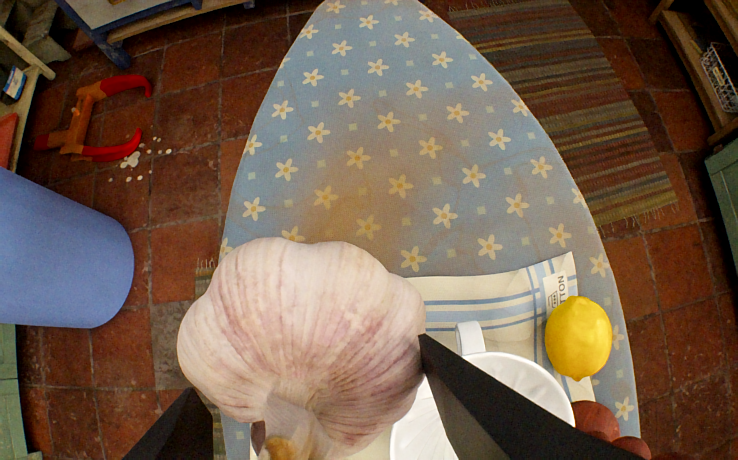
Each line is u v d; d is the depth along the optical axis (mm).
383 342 71
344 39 384
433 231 328
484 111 353
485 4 1453
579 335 250
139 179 1346
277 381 67
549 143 343
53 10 1392
